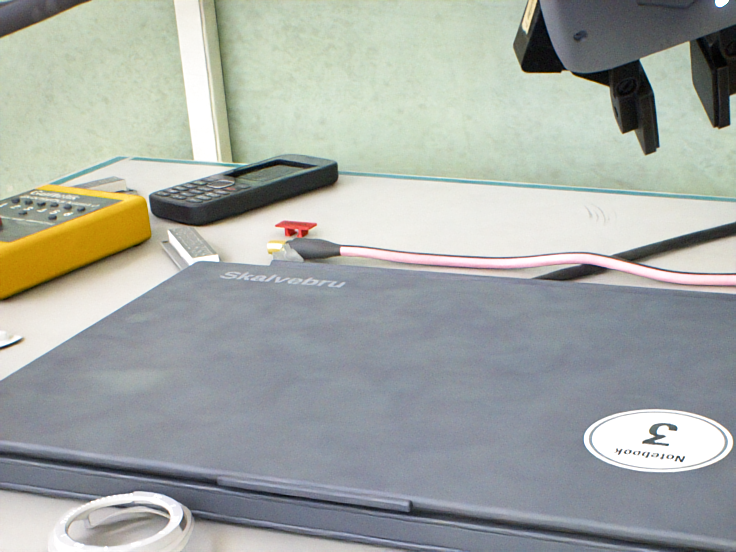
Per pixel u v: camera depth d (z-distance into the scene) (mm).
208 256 707
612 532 407
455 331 559
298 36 915
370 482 439
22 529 469
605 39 515
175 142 996
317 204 828
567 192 824
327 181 859
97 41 986
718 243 718
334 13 896
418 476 441
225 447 469
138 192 876
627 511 413
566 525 412
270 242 726
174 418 493
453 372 519
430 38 874
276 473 449
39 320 663
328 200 835
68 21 989
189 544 453
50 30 1000
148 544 430
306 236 768
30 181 1072
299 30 912
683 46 808
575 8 500
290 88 935
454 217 787
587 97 847
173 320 588
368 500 432
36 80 1026
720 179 834
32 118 1043
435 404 493
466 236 752
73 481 479
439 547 434
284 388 513
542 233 750
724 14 518
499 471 442
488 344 544
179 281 637
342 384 514
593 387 499
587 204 798
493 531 423
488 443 461
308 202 833
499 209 798
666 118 831
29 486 489
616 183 864
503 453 453
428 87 890
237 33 934
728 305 570
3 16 248
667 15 511
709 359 518
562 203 802
